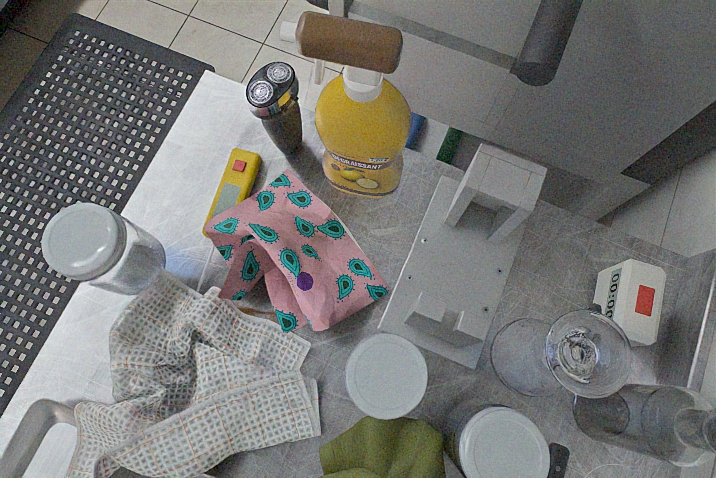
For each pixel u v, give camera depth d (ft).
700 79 1.713
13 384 4.630
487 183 1.564
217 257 1.956
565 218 1.995
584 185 3.501
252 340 1.835
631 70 1.803
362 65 1.227
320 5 2.252
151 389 1.729
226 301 1.827
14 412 1.803
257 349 1.812
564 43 1.342
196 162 2.066
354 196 2.023
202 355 1.757
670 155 2.151
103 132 5.327
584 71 1.903
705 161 2.209
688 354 1.697
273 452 1.764
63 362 1.850
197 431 1.662
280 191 2.010
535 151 2.563
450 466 1.750
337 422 1.790
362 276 1.890
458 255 1.935
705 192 2.104
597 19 1.661
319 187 2.034
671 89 1.808
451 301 1.887
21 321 4.787
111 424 1.628
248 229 1.747
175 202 2.018
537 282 1.926
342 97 1.404
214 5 5.796
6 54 5.625
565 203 3.465
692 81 1.735
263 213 1.909
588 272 1.936
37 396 1.817
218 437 1.671
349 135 1.505
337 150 1.625
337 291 1.807
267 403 1.763
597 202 2.784
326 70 5.557
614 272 1.764
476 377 1.831
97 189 5.182
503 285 1.903
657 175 2.322
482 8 1.823
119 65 5.549
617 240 1.970
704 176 2.165
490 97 2.298
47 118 5.374
